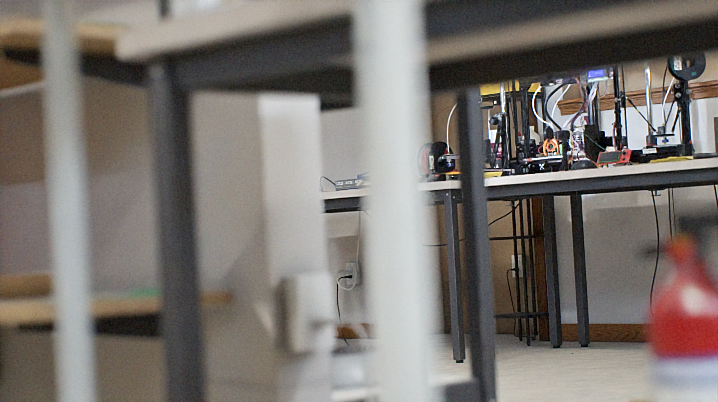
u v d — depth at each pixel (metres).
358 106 2.997
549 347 6.465
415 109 0.945
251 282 2.242
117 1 2.472
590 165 5.617
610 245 6.580
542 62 1.877
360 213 7.696
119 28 2.110
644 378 4.944
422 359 0.940
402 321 0.940
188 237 1.762
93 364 2.542
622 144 5.670
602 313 6.618
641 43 1.770
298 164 2.268
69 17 1.371
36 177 2.657
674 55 1.738
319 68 1.949
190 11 1.726
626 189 6.217
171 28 1.696
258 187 2.226
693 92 6.248
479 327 2.768
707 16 1.700
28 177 2.676
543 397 4.549
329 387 2.287
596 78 5.918
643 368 5.289
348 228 7.762
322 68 1.953
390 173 0.943
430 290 7.698
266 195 2.216
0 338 2.755
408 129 0.944
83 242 1.380
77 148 1.375
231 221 2.272
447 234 5.957
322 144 7.890
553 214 6.430
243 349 2.258
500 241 7.478
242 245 2.255
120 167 2.475
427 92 2.018
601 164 5.650
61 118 1.367
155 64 1.767
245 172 2.247
